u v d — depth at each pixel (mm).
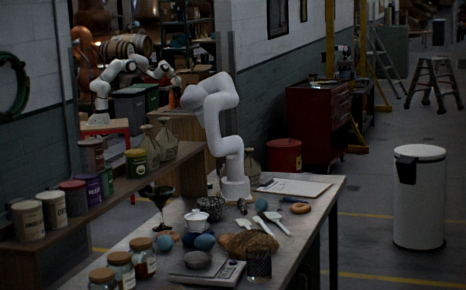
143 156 2353
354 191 5837
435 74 9060
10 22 3758
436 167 4330
